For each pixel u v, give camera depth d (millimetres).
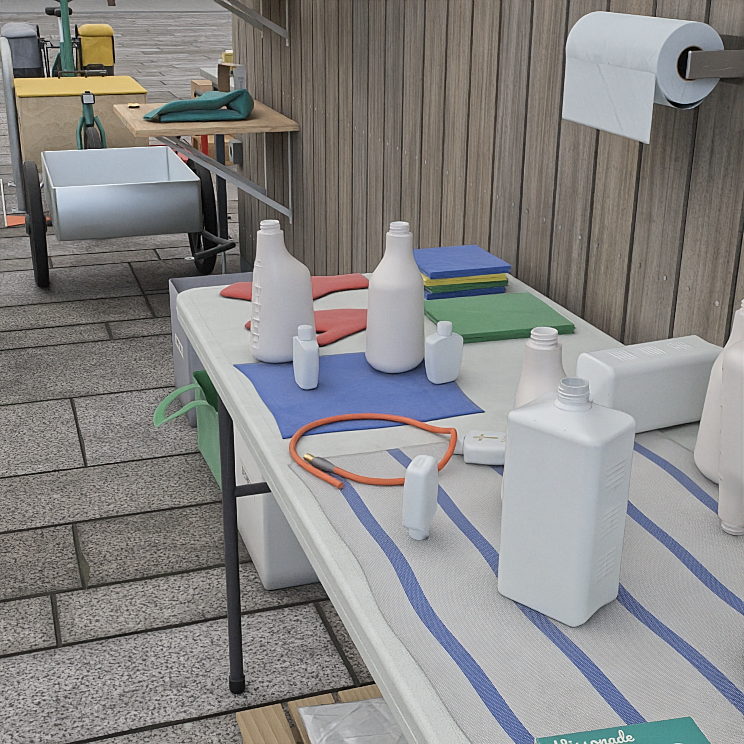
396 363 1485
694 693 863
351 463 1240
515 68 1942
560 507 916
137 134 3220
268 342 1514
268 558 2315
